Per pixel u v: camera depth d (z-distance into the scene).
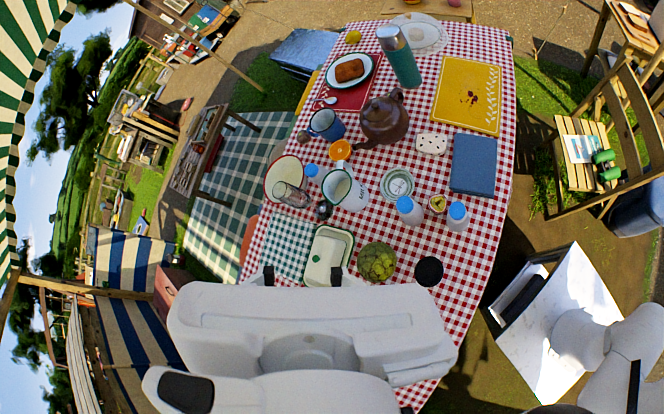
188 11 3.270
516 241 1.057
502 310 0.908
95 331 1.217
